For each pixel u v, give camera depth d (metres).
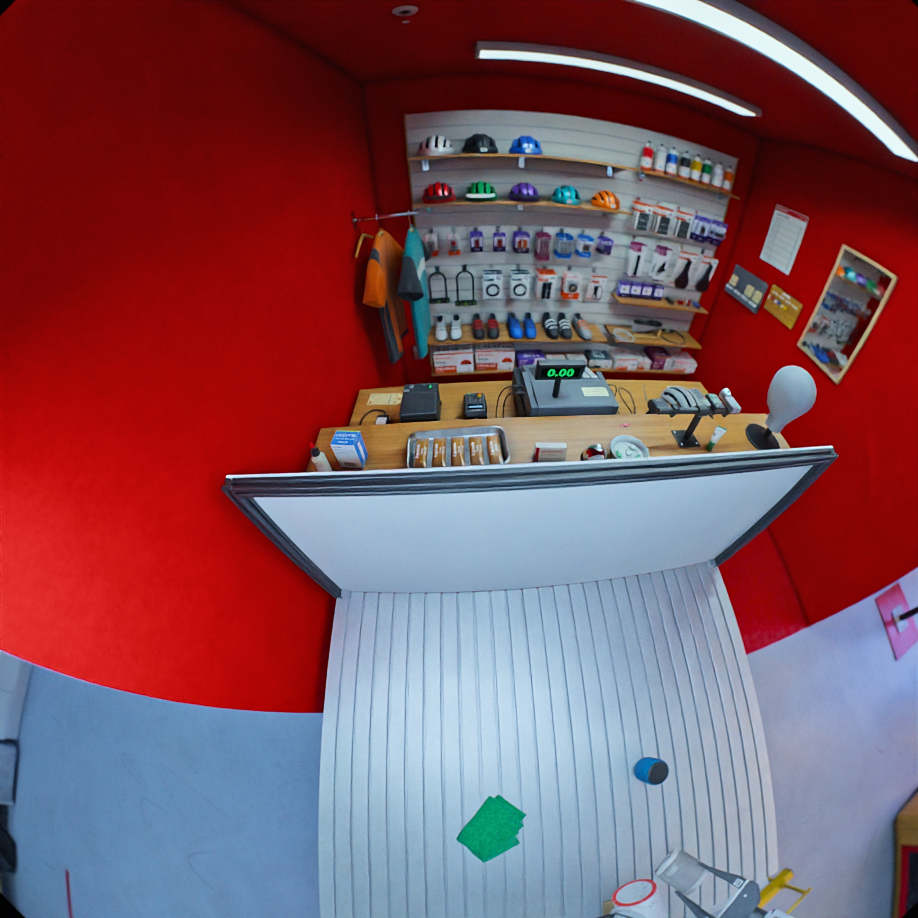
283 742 1.204
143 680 0.301
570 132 1.431
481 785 0.671
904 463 0.790
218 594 0.537
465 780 0.676
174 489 0.458
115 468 0.331
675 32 0.404
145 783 0.830
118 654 0.273
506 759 0.714
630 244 1.936
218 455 0.589
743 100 0.720
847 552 1.143
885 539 0.884
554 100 1.288
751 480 0.642
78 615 0.227
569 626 0.977
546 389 1.206
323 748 0.724
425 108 1.341
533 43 0.727
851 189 0.719
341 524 0.706
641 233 1.915
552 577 1.006
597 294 2.229
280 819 0.910
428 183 1.708
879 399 0.933
